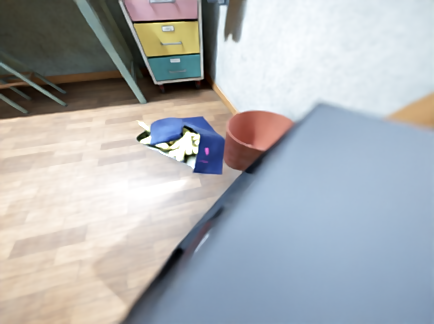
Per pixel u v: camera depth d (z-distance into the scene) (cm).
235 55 61.6
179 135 57.6
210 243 7.0
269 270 6.4
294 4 31.3
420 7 17.3
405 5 18.2
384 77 22.0
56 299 36.1
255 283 6.1
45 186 55.7
